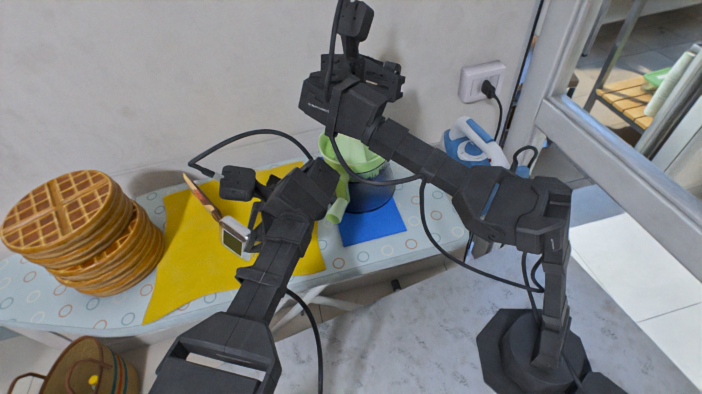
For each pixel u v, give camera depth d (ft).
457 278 2.675
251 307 1.148
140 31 2.102
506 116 3.532
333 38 1.359
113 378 4.001
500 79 2.880
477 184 1.439
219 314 1.114
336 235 2.380
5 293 2.289
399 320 2.499
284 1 2.178
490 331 2.370
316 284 2.184
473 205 1.383
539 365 1.954
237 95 2.551
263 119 2.750
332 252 2.293
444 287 2.635
